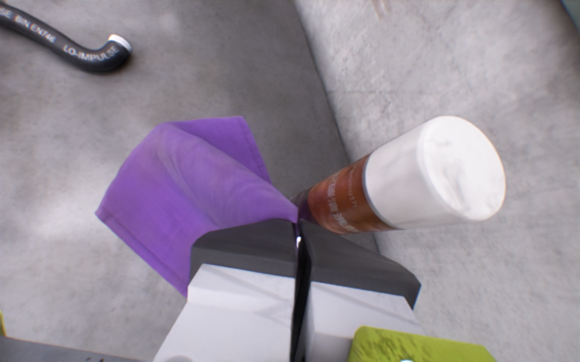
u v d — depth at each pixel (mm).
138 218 278
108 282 256
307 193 275
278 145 361
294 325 77
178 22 365
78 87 298
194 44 363
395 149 149
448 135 135
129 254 268
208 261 59
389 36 301
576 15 154
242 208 137
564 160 184
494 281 246
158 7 361
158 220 285
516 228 220
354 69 368
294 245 72
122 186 277
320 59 442
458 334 295
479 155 139
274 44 410
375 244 367
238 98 362
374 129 355
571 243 189
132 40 335
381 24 309
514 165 212
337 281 58
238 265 59
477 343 275
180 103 332
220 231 72
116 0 344
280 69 400
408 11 273
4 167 255
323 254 65
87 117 292
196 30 371
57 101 287
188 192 259
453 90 246
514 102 204
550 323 211
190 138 227
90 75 306
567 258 193
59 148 275
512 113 207
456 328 296
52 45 284
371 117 355
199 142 213
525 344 232
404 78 294
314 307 51
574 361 201
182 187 270
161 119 319
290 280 58
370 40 329
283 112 380
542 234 204
